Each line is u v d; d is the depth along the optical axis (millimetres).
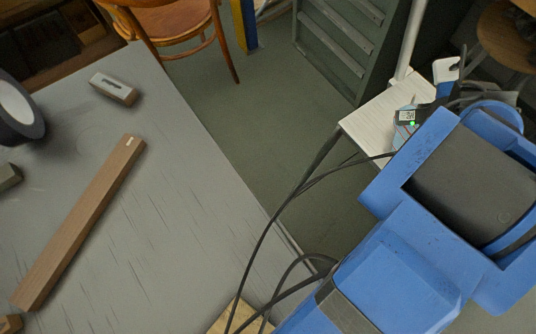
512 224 150
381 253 147
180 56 1338
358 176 1461
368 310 153
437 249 152
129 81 588
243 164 1499
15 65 1618
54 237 455
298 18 1567
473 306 570
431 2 1151
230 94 1661
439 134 163
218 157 521
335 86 1646
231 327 406
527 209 149
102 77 565
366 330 154
